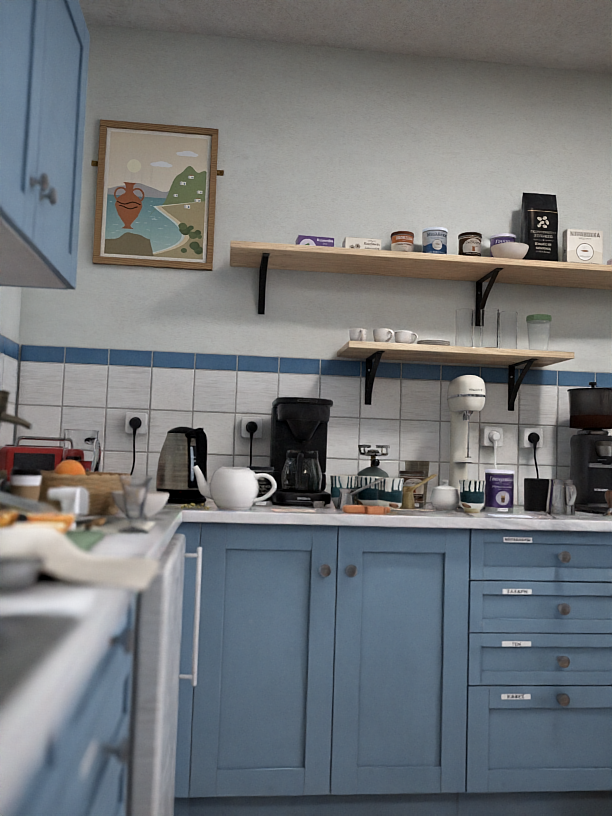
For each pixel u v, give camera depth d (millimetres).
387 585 2008
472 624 2019
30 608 692
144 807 1240
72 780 751
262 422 2564
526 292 2715
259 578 1970
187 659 1928
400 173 2691
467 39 2617
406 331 2465
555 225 2612
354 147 2678
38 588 791
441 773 1982
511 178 2738
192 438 2198
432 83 2728
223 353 2574
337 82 2687
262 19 2538
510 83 2763
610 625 2063
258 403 2567
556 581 2067
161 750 1276
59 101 1625
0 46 1209
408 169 2695
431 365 2646
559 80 2786
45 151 1492
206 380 2552
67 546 973
